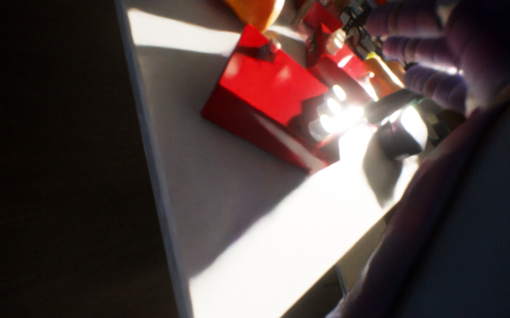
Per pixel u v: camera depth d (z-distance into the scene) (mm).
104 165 699
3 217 523
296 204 157
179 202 107
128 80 881
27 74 679
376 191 246
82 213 615
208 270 101
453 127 833
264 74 141
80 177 648
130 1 144
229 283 104
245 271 112
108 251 614
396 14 82
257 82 132
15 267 502
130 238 658
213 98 119
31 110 646
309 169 169
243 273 111
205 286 98
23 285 498
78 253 575
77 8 882
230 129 140
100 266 590
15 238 521
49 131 651
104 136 736
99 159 698
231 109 124
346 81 268
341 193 199
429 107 513
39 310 496
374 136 322
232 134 148
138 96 129
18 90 648
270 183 150
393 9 84
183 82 142
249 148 152
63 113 693
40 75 700
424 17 68
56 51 761
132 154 766
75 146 674
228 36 198
